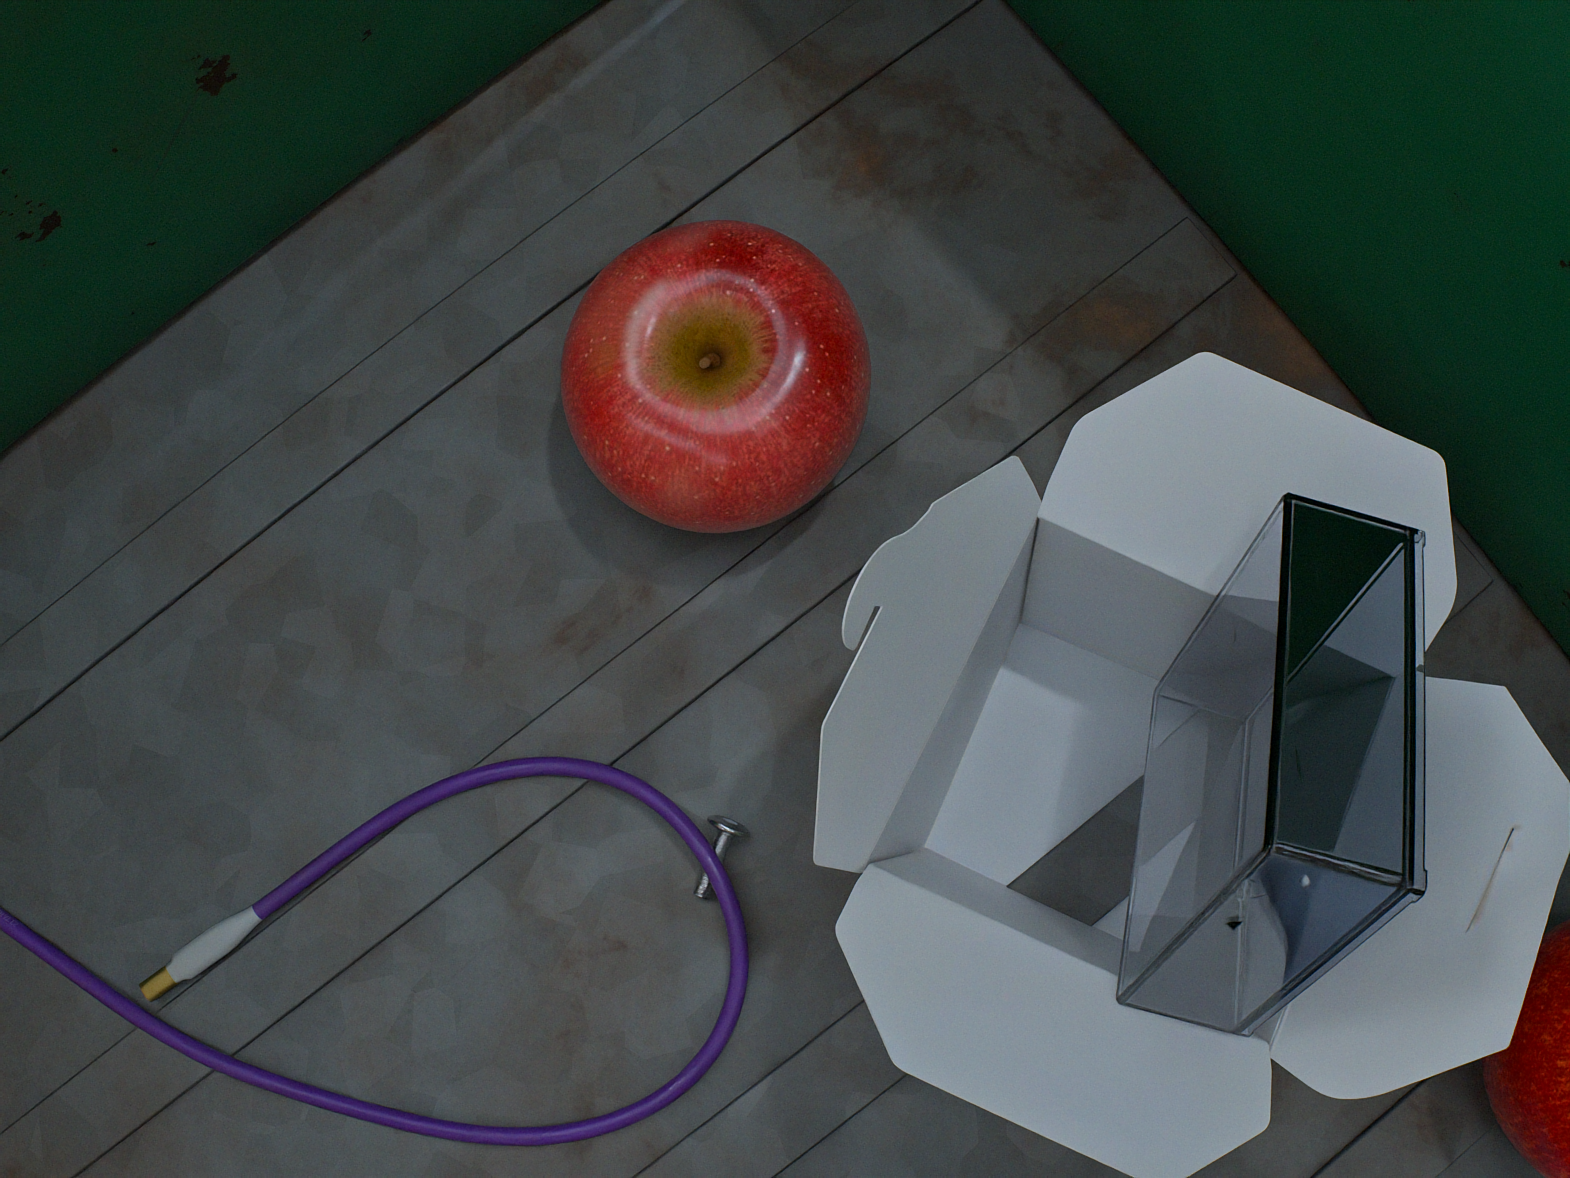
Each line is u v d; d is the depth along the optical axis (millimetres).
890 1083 432
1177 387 357
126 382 480
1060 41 475
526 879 449
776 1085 433
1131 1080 330
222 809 455
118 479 474
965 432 465
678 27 495
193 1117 439
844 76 487
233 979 443
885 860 381
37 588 469
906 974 336
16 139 363
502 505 469
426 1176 434
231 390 478
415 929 447
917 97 488
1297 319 462
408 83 460
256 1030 440
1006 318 474
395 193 488
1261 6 369
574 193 486
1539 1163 383
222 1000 442
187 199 432
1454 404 413
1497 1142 426
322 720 459
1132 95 459
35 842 454
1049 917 415
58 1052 443
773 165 485
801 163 485
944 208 481
